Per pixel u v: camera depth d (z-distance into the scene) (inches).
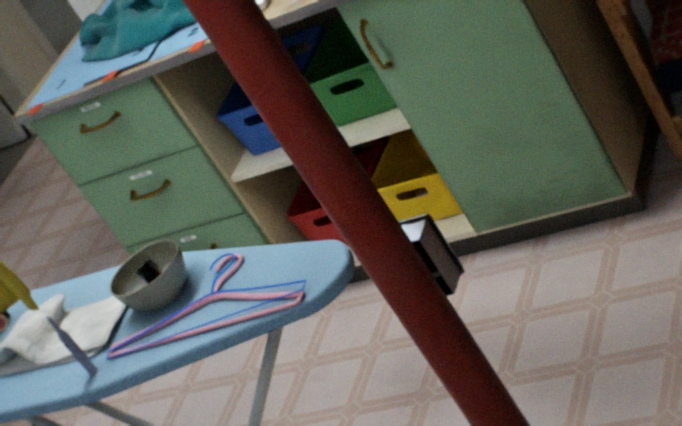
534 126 134.25
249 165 151.23
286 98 68.62
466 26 129.05
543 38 127.59
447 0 127.79
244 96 154.76
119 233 160.65
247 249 99.10
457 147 138.58
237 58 67.41
